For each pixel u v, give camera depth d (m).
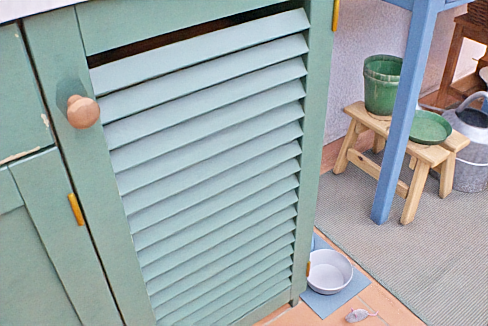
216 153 0.613
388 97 1.244
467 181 1.356
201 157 0.602
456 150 1.175
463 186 1.372
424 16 0.890
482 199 1.354
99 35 0.428
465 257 1.177
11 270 0.515
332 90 1.466
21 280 0.531
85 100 0.425
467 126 1.290
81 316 0.617
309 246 0.915
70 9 0.398
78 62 0.430
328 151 1.571
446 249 1.202
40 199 0.482
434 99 1.844
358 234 1.257
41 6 0.368
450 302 1.068
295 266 0.924
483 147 1.271
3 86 0.396
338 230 1.271
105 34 0.431
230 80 0.581
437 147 1.173
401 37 1.546
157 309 0.732
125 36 0.445
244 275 0.834
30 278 0.538
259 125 0.646
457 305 1.060
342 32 1.348
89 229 0.555
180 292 0.731
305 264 0.947
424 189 1.398
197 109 0.557
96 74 0.461
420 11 0.893
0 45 0.376
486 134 1.268
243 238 0.766
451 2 0.933
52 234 0.516
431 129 1.234
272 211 0.771
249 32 0.549
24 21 0.378
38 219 0.493
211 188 0.652
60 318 0.605
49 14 0.389
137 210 0.579
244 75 0.591
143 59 0.485
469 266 1.153
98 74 0.462
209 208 0.672
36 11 0.368
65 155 0.474
